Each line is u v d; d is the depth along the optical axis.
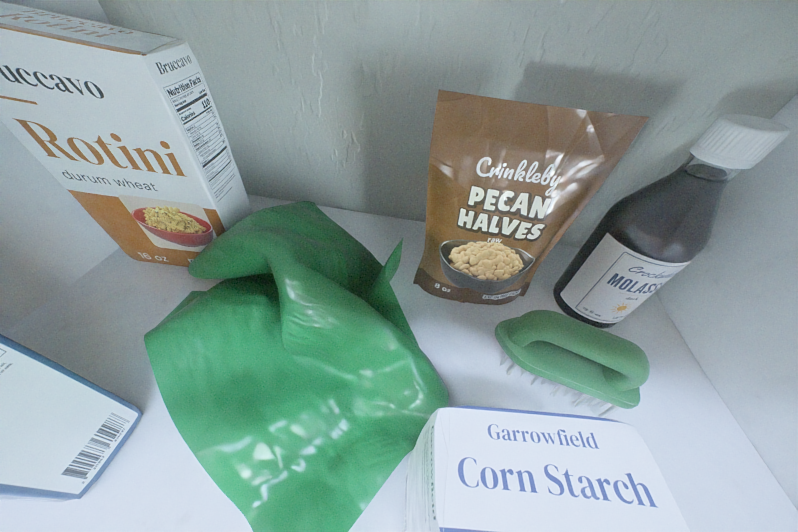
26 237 0.256
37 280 0.267
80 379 0.173
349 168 0.370
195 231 0.276
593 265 0.272
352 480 0.185
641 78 0.268
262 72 0.306
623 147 0.204
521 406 0.249
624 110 0.286
